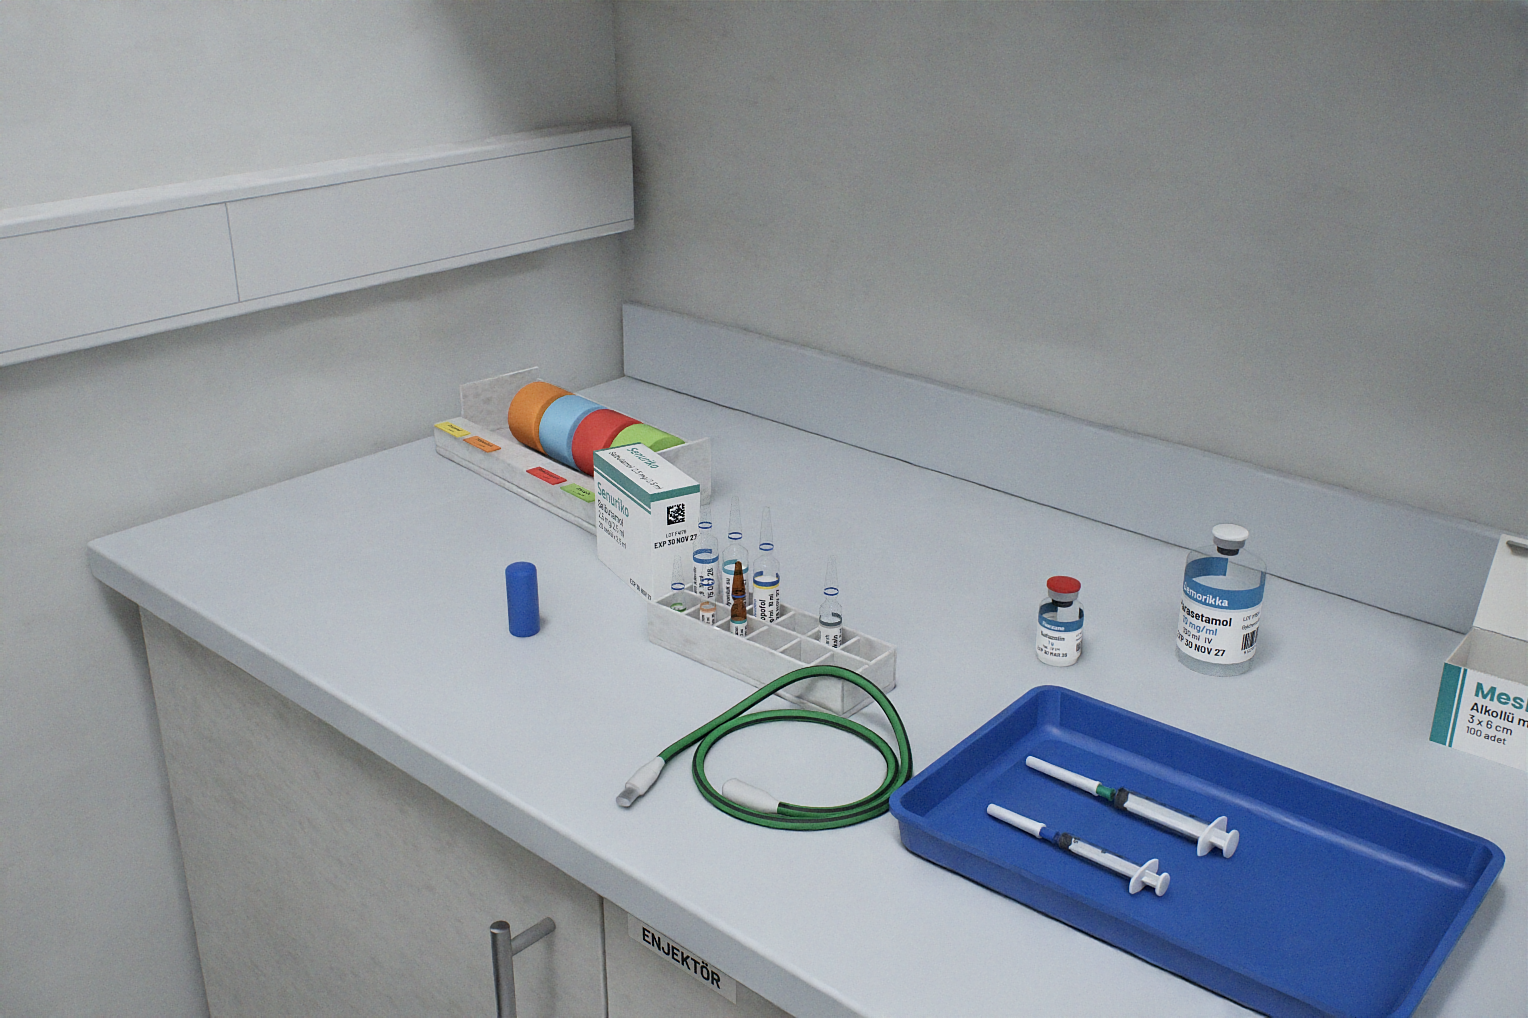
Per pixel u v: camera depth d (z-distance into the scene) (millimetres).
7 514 1185
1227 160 1115
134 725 1316
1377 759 924
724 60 1420
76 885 1315
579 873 855
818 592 1134
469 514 1269
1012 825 856
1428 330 1052
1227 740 944
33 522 1202
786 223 1426
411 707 977
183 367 1262
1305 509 1128
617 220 1517
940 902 795
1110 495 1241
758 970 766
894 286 1360
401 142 1361
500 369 1514
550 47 1456
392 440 1439
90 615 1259
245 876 1240
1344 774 909
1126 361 1221
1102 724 925
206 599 1120
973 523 1255
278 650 1048
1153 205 1166
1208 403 1182
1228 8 1082
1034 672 1023
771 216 1436
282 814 1155
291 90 1269
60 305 1128
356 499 1298
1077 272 1228
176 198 1173
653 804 877
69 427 1204
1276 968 745
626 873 823
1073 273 1231
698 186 1490
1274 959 751
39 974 1311
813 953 757
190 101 1207
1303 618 1098
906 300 1355
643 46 1487
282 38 1251
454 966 1034
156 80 1182
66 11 1120
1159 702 986
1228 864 823
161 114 1192
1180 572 1169
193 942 1421
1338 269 1082
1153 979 740
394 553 1196
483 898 980
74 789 1289
